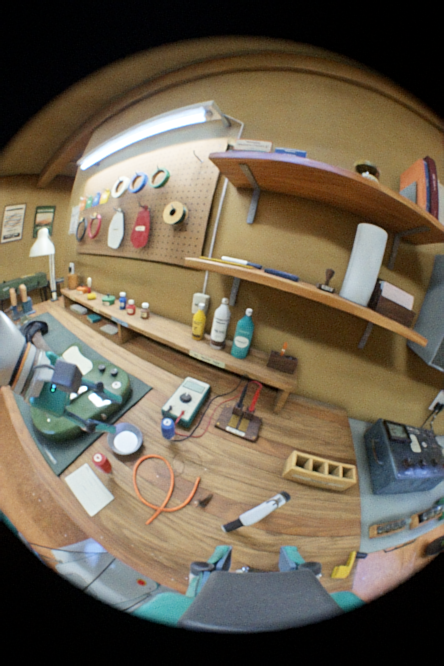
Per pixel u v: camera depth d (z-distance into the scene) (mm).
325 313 518
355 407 587
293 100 232
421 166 124
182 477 298
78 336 630
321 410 579
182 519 210
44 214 1262
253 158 261
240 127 350
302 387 632
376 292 372
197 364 693
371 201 263
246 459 375
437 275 301
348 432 487
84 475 207
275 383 488
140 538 143
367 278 333
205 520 219
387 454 330
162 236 573
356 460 415
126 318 628
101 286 805
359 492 277
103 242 674
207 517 226
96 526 122
